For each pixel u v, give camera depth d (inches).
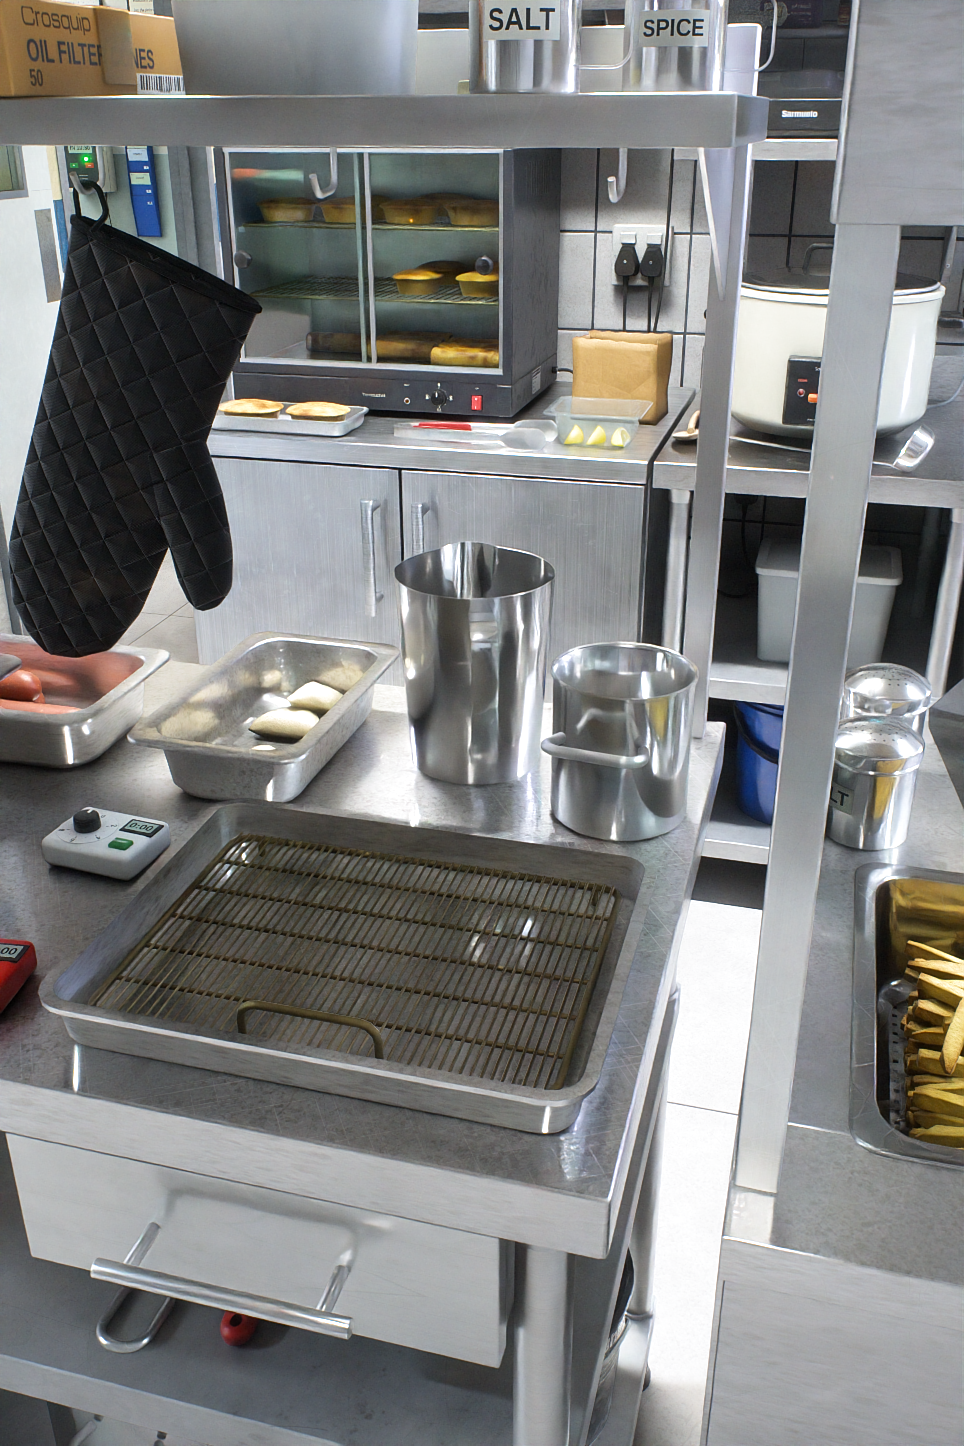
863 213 19.14
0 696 48.39
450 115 31.19
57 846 39.30
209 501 36.44
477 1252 29.49
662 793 40.68
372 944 35.95
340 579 96.29
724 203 37.93
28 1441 54.97
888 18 18.03
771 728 96.48
